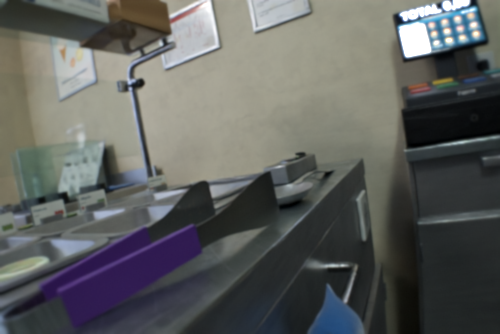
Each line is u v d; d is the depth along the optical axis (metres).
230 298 0.170
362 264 0.561
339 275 0.394
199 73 1.377
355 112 1.090
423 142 0.698
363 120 1.081
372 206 1.113
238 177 0.835
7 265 0.306
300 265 0.271
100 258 0.196
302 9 1.108
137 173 1.618
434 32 0.822
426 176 0.713
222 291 0.166
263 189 0.285
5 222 0.536
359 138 1.098
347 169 0.571
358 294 0.501
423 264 0.730
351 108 1.094
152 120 1.555
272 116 1.246
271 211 0.292
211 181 0.879
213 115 1.377
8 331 0.125
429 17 0.831
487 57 0.845
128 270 0.173
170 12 1.400
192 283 0.184
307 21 1.113
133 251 0.226
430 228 0.711
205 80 1.368
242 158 1.342
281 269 0.235
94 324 0.147
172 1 1.385
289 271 0.248
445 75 0.840
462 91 0.655
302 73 1.158
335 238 0.394
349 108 1.098
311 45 1.123
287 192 0.404
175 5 1.380
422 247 0.722
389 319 1.139
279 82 1.208
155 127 1.552
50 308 0.138
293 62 1.168
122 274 0.170
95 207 0.713
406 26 0.866
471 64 0.872
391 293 1.123
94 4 0.662
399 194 1.060
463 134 0.640
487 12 0.827
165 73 1.469
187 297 0.165
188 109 1.437
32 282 0.221
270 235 0.255
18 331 0.126
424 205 0.725
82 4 0.632
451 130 0.652
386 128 1.047
